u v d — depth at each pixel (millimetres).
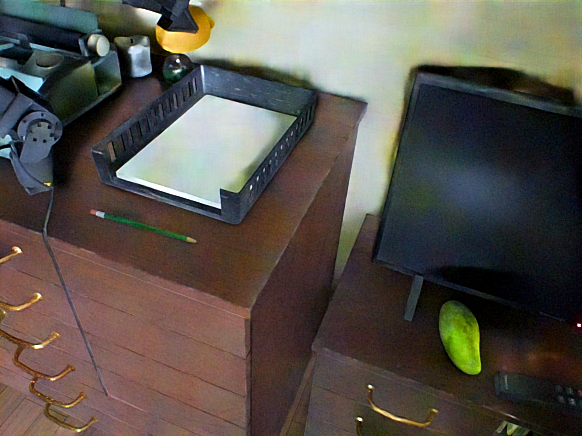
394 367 883
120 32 1177
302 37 1014
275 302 773
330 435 1131
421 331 948
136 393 933
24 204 718
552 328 972
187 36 758
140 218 710
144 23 1136
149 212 721
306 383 1386
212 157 817
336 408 1045
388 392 936
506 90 717
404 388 908
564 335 960
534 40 856
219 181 767
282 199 764
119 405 1009
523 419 821
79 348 902
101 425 1138
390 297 1009
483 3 851
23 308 806
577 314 900
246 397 775
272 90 945
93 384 990
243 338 665
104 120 910
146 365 837
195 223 709
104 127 892
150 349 793
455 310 917
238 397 781
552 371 896
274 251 675
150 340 773
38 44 907
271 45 1051
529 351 927
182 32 753
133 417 1022
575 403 824
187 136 861
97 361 907
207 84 992
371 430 1048
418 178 848
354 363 897
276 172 817
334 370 958
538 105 700
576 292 871
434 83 737
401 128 1057
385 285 1033
